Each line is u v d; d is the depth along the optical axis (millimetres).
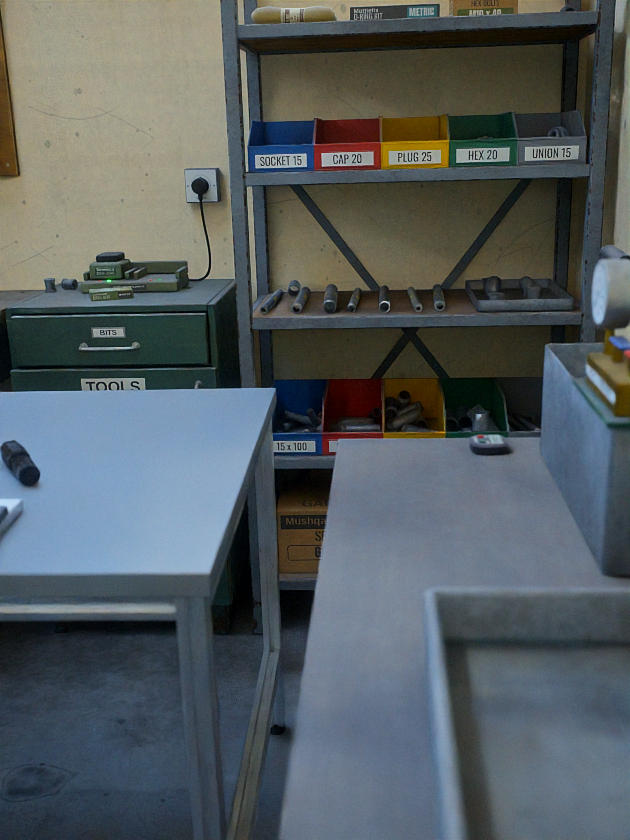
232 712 2152
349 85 2473
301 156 2147
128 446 1537
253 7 2392
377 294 2543
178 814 1828
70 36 2486
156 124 2537
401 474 1338
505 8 2150
